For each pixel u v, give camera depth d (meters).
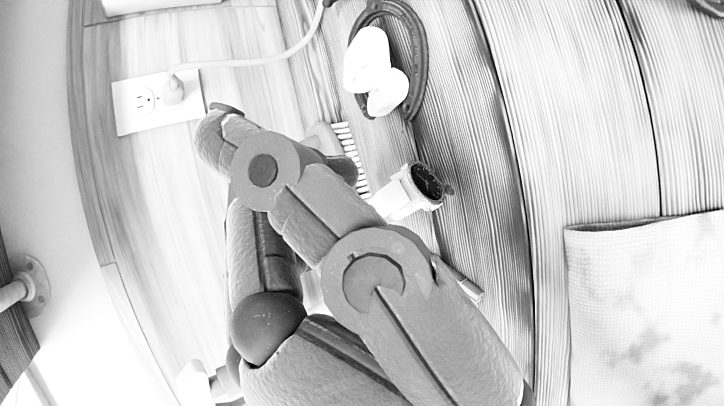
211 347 0.367
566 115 0.171
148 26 0.322
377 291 0.061
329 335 0.062
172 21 0.340
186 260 0.357
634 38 0.118
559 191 0.190
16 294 0.202
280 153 0.070
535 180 0.203
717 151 0.094
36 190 0.255
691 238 0.114
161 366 0.327
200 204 0.370
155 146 0.338
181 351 0.344
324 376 0.056
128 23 0.306
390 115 0.303
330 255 0.064
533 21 0.166
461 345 0.056
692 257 0.114
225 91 0.388
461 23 0.211
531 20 0.167
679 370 0.120
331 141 0.342
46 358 0.244
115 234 0.309
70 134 0.274
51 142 0.266
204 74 0.371
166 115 0.339
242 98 0.401
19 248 0.238
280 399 0.058
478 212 0.252
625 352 0.149
